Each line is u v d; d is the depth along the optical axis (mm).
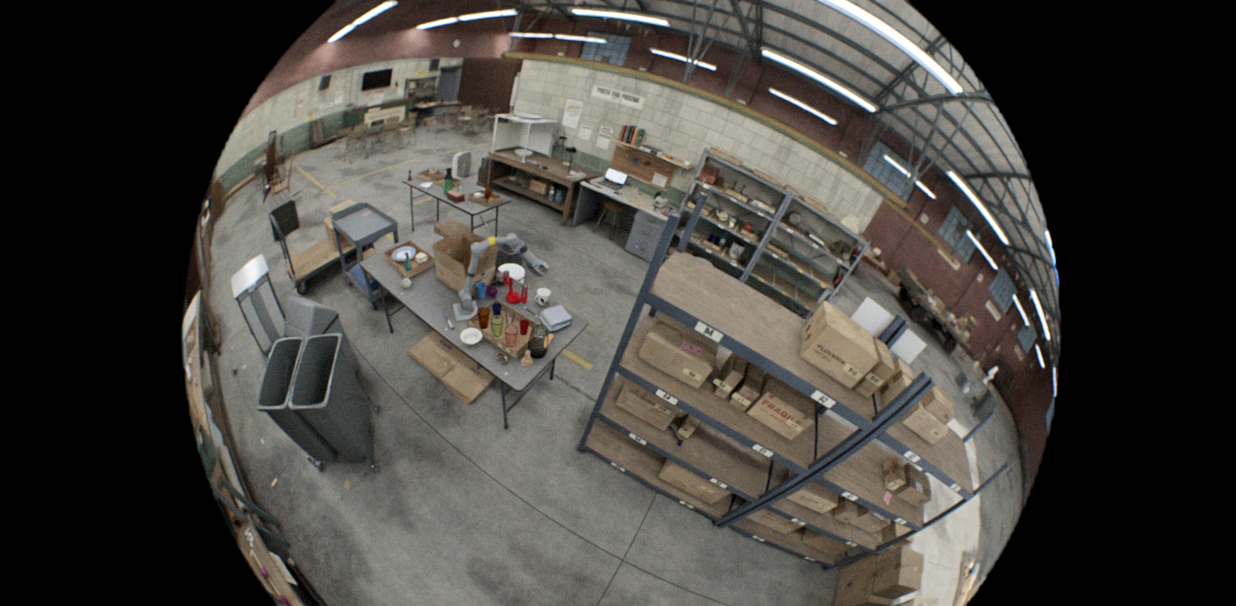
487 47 9157
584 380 2764
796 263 3825
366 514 1410
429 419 2069
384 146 6030
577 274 3861
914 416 1087
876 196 3052
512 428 2248
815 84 7773
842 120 8163
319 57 3314
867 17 1060
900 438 1055
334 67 4261
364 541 1278
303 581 733
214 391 975
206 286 1323
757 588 1737
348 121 6043
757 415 1529
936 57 2049
